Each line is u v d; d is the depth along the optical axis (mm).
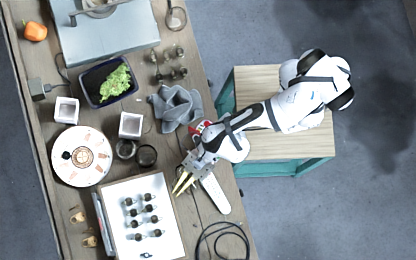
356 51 4369
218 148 2939
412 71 4356
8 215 4175
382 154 4272
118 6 3424
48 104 3409
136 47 3399
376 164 4261
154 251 3218
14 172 4216
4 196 4192
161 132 3384
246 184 4229
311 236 4187
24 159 4229
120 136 3360
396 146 4281
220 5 4400
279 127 2871
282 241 4180
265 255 4165
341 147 4274
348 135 4286
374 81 4342
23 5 3484
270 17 4394
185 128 3402
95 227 3321
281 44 4368
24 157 4231
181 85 3435
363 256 4174
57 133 3387
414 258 4178
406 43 4383
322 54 2845
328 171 4250
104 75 3353
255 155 3492
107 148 3356
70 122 3357
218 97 4111
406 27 4399
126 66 3364
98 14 3398
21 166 4222
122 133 3291
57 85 3348
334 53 4365
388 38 4386
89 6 3367
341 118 4302
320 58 2835
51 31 3466
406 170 4259
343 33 4386
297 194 4225
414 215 4217
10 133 4252
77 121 3398
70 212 3330
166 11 3492
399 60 4365
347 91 2827
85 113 3405
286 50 4363
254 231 4186
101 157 3361
